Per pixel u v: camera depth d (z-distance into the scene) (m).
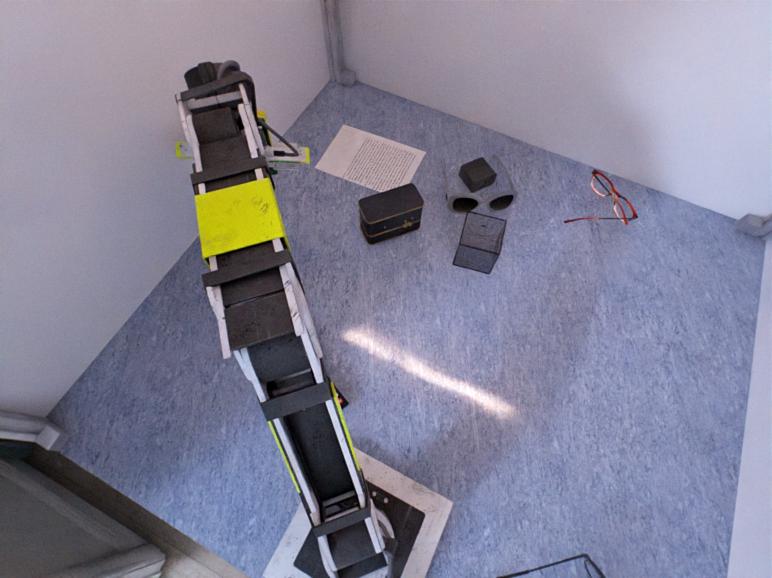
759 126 0.692
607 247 0.818
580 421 0.672
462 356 0.716
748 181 0.777
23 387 0.601
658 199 0.872
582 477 0.636
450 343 0.726
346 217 0.839
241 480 0.626
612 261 0.804
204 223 0.353
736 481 0.637
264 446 0.648
